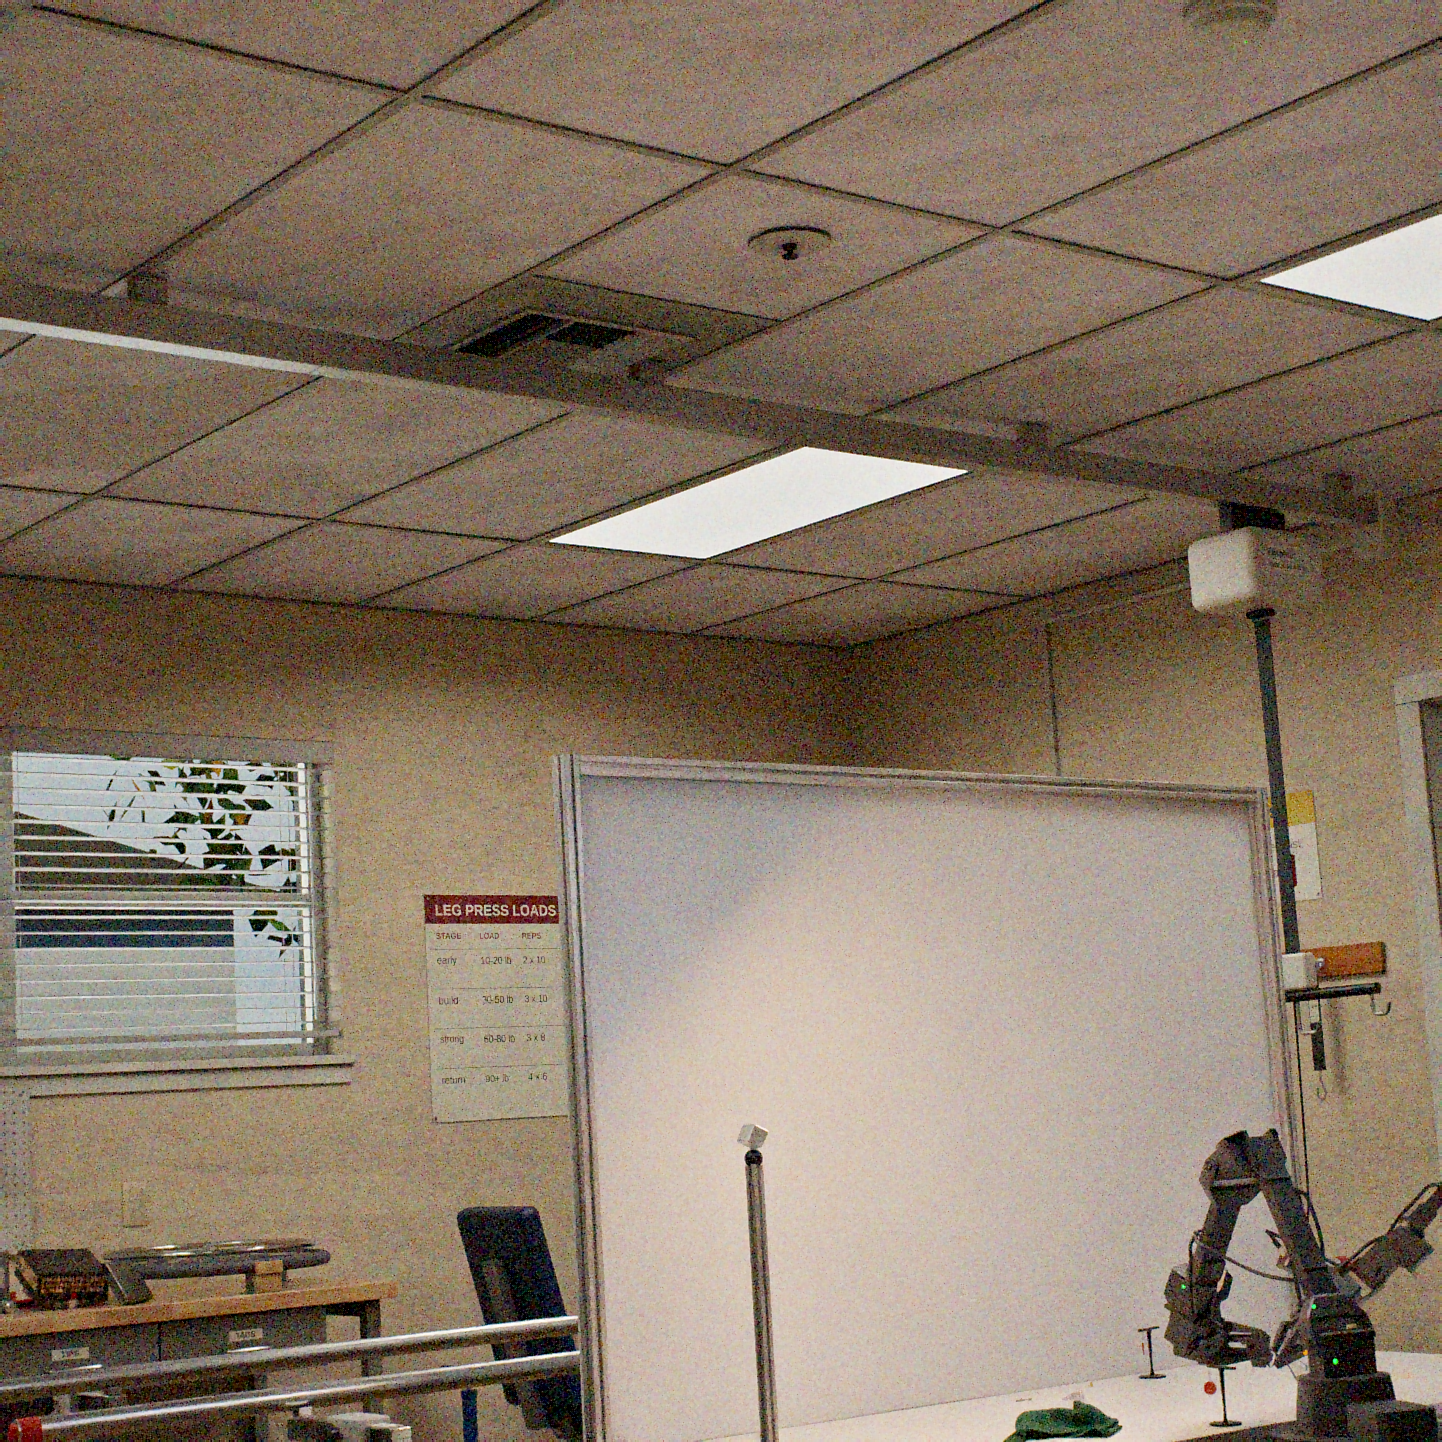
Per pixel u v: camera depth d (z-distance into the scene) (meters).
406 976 7.504
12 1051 6.846
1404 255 4.897
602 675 8.104
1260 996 5.121
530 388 5.065
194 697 7.220
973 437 5.805
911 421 5.885
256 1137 7.134
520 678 7.910
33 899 6.852
